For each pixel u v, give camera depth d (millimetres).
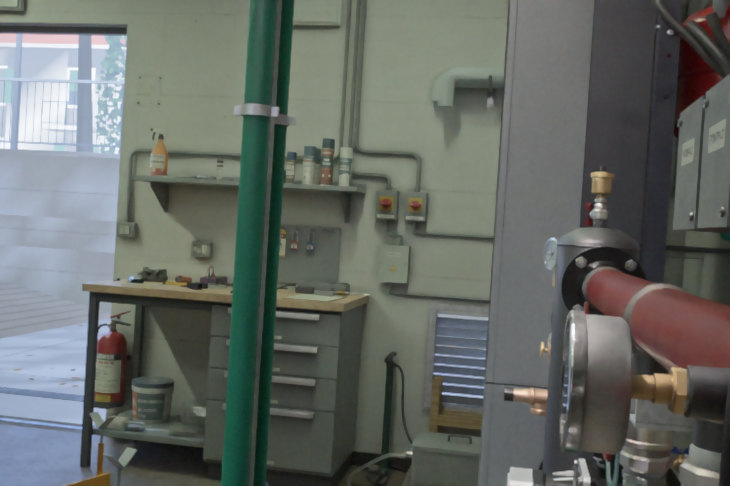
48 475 3888
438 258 4289
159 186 4463
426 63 4295
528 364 2321
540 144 2312
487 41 4236
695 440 634
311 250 4363
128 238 4607
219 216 4508
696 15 2314
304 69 4416
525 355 2323
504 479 2335
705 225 704
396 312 4331
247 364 1964
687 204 786
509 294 2330
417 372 4312
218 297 3880
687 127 810
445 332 4361
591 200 2287
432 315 4276
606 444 452
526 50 2318
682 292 827
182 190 4547
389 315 4338
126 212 4580
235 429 1961
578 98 2292
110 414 4633
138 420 4267
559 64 2301
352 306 3948
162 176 4328
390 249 4269
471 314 4244
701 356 559
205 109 4520
